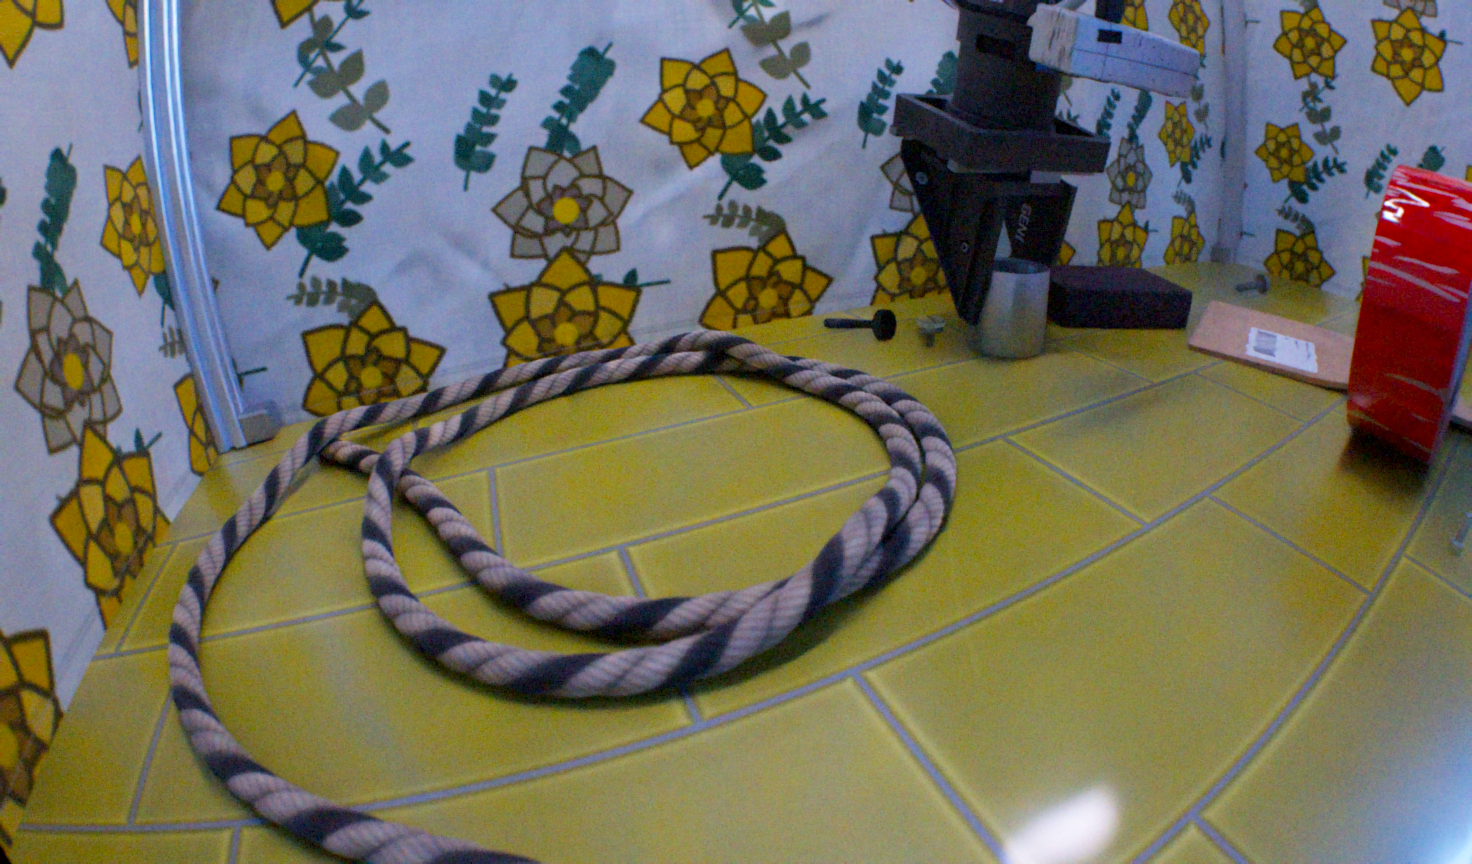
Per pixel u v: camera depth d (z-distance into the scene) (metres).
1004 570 0.173
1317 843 0.074
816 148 0.376
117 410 0.185
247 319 0.283
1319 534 0.161
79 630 0.131
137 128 0.200
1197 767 0.102
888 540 0.175
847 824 0.108
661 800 0.115
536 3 0.285
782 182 0.376
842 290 0.420
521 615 0.170
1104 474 0.214
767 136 0.362
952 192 0.318
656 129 0.337
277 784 0.100
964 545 0.186
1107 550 0.175
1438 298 0.138
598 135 0.326
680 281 0.376
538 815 0.111
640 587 0.180
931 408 0.276
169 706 0.124
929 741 0.124
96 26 0.146
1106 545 0.177
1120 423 0.249
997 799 0.108
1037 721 0.124
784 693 0.141
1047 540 0.183
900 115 0.310
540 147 0.317
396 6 0.256
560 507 0.222
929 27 0.370
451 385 0.315
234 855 0.089
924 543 0.182
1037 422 0.256
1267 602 0.140
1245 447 0.219
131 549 0.179
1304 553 0.154
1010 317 0.318
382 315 0.315
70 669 0.120
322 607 0.171
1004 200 0.286
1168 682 0.125
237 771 0.100
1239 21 0.458
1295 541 0.161
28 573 0.111
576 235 0.343
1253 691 0.115
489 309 0.339
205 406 0.271
